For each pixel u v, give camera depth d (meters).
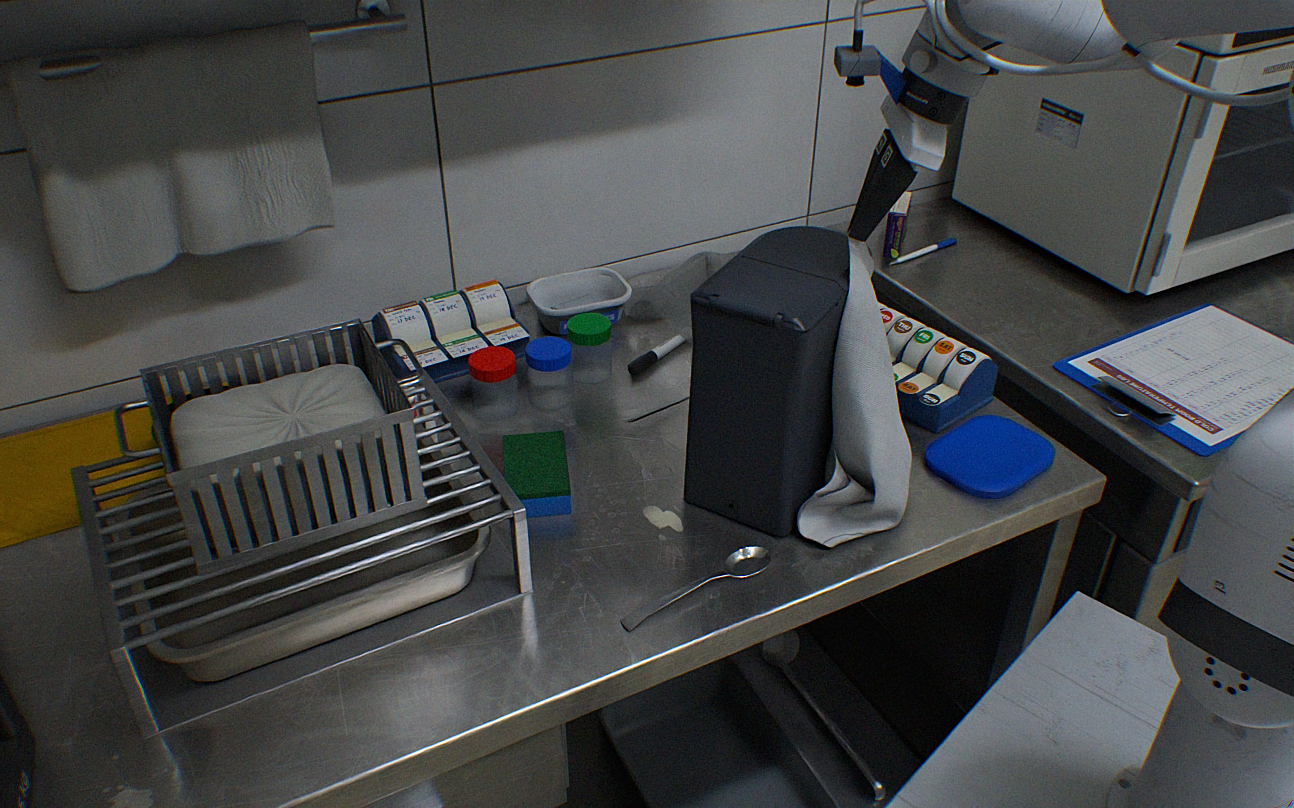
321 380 1.052
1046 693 0.952
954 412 1.299
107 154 1.131
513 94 1.391
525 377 1.400
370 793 0.920
